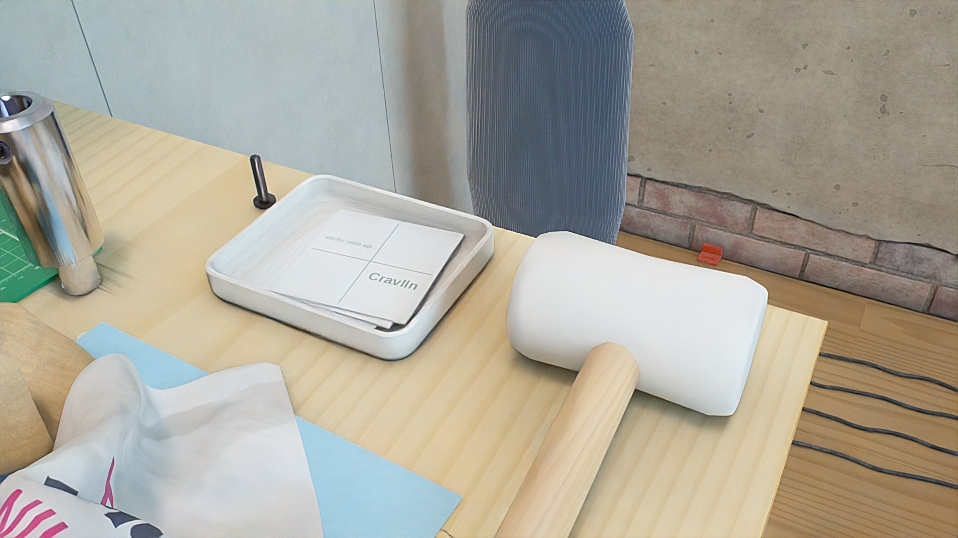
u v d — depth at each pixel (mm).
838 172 1482
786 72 1424
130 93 737
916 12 1277
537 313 351
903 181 1436
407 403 369
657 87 1553
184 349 400
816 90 1417
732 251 1689
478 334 402
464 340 399
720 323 325
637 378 340
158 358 395
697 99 1529
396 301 409
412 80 1156
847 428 1345
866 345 1489
